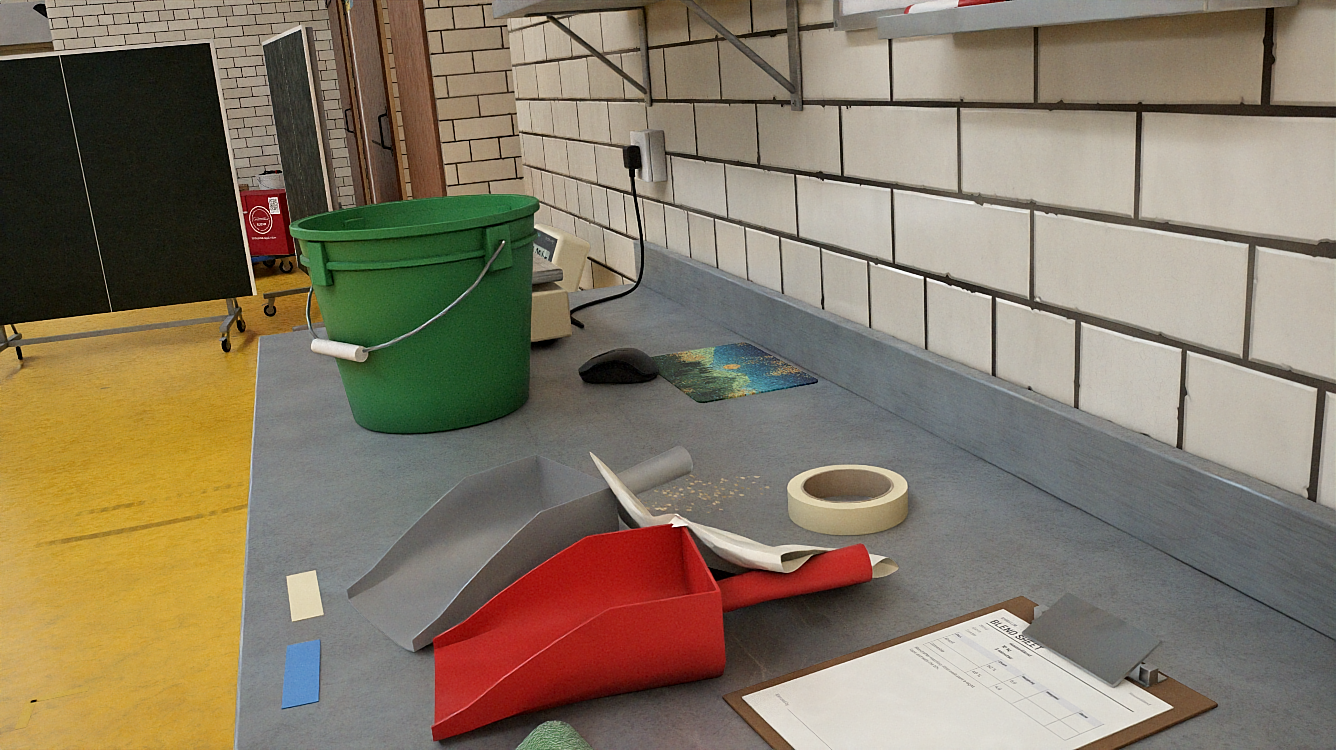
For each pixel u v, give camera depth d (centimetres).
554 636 78.3
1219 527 79.0
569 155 255.1
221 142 588.5
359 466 119.7
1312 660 69.0
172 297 601.9
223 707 245.0
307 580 92.4
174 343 626.1
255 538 102.3
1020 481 101.2
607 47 213.3
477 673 75.6
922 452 110.5
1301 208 71.7
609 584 79.5
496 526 94.5
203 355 590.2
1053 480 96.8
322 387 153.1
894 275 123.5
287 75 594.5
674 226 192.4
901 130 117.2
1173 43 79.8
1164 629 74.2
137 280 595.8
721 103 163.3
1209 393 81.9
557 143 264.3
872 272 128.1
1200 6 67.0
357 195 954.2
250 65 986.7
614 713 69.9
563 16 240.7
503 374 131.0
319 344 128.2
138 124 577.2
